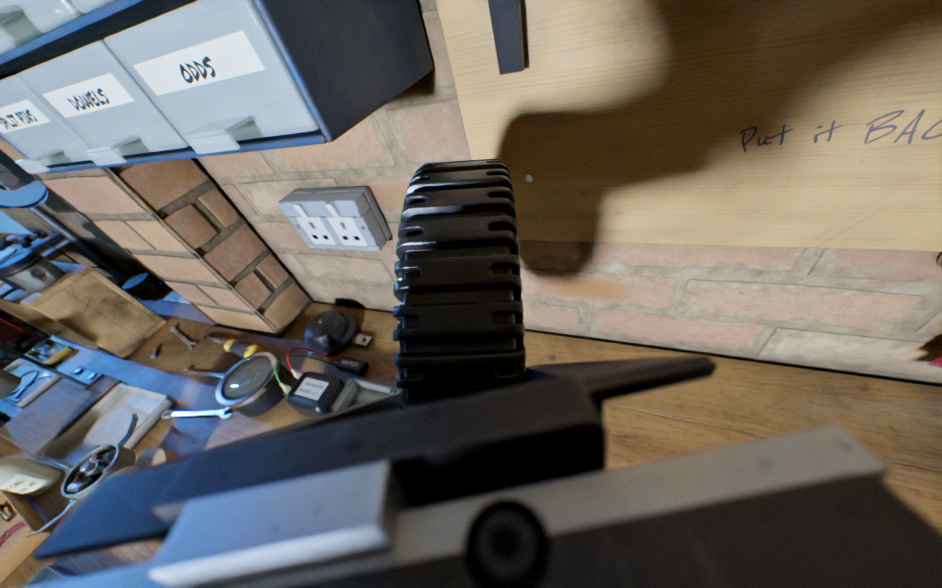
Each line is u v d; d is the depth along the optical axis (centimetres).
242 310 67.3
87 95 25.3
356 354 62.3
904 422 37.2
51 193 80.8
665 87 24.5
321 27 19.7
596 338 54.1
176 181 51.2
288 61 18.2
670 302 43.6
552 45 24.9
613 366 5.6
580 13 23.0
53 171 36.2
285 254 66.1
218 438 55.6
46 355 81.8
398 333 11.3
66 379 71.2
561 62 25.5
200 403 62.0
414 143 38.4
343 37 21.2
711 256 36.8
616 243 39.5
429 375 11.1
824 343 40.4
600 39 23.7
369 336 63.9
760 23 20.7
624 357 50.1
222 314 72.0
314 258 63.5
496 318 11.4
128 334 76.9
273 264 67.2
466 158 37.7
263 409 56.2
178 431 58.5
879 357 39.3
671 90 24.5
